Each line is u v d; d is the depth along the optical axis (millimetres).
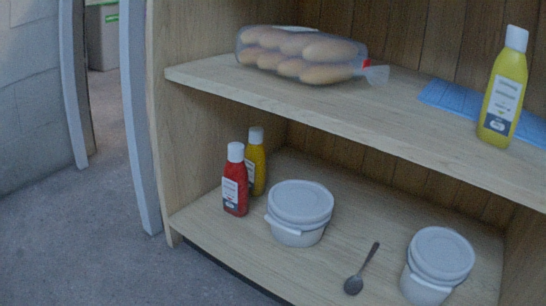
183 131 735
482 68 715
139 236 846
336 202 901
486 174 351
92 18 2117
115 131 1400
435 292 549
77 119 1014
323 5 908
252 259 688
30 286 573
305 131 1112
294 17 955
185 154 765
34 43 806
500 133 412
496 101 403
